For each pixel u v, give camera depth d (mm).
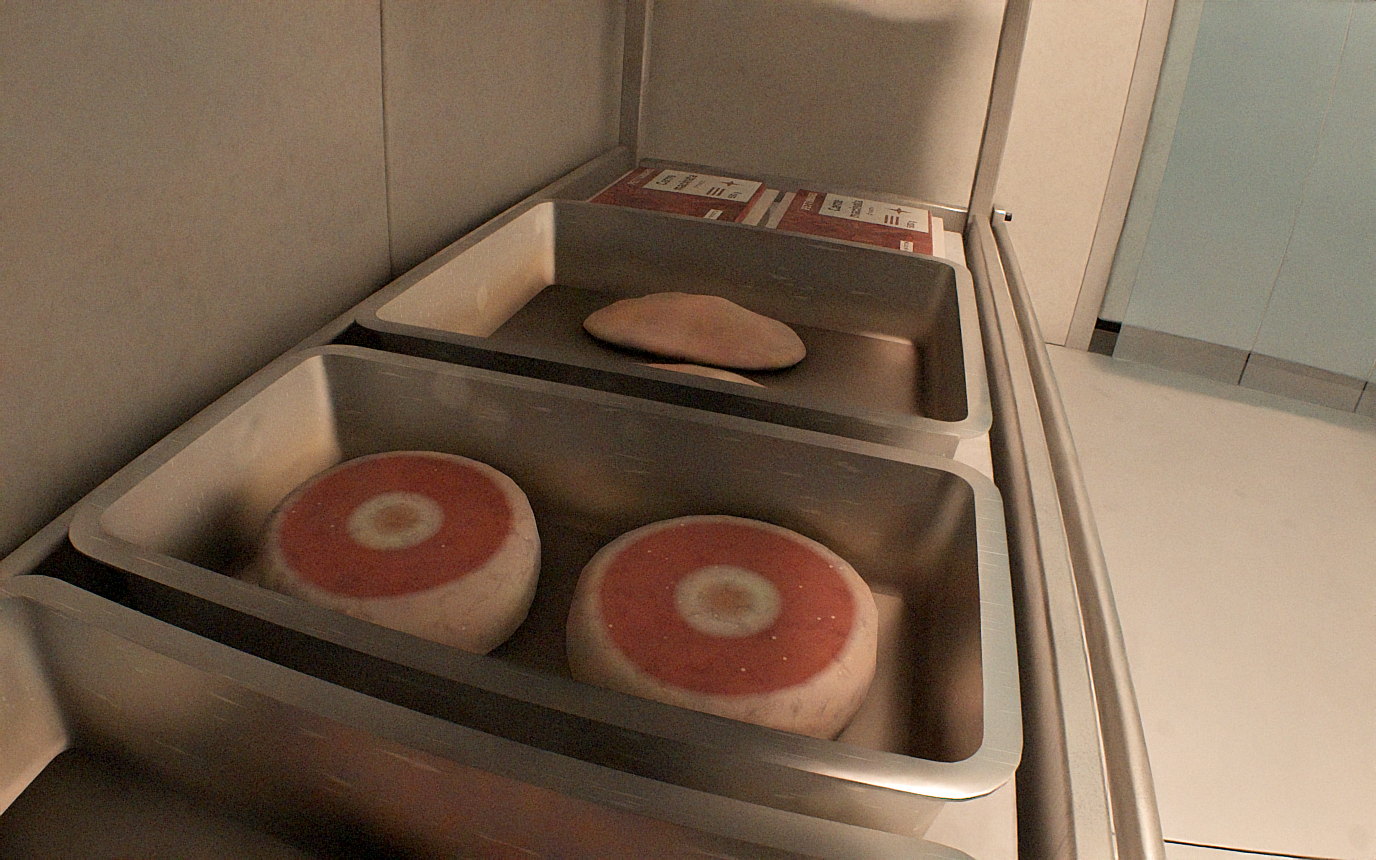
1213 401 969
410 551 315
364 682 265
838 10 943
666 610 299
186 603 272
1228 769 484
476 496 348
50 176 291
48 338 308
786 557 330
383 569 304
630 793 203
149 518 299
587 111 879
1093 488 772
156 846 231
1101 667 318
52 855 220
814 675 277
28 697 244
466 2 585
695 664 278
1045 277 1033
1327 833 435
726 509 377
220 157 388
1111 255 994
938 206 891
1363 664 569
